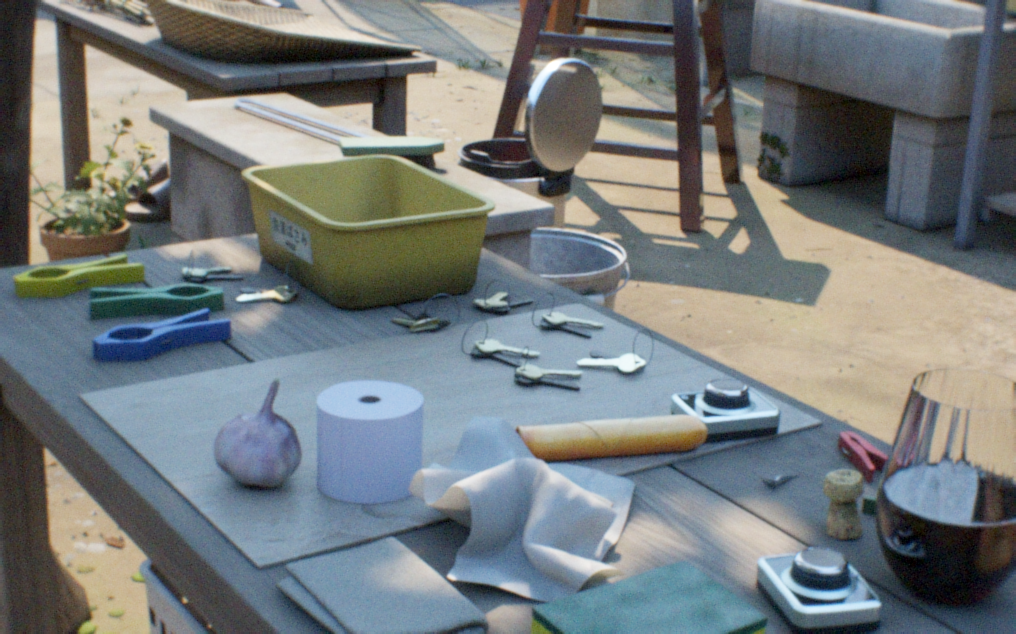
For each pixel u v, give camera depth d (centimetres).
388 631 83.3
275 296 137.0
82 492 225.4
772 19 392.1
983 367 285.9
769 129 403.5
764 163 406.9
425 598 87.9
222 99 275.1
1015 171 378.6
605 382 121.6
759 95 510.0
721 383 113.9
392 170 153.3
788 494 104.5
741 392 112.4
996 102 363.1
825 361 285.7
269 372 121.0
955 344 296.8
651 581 86.2
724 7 525.7
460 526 98.8
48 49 539.5
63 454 127.2
